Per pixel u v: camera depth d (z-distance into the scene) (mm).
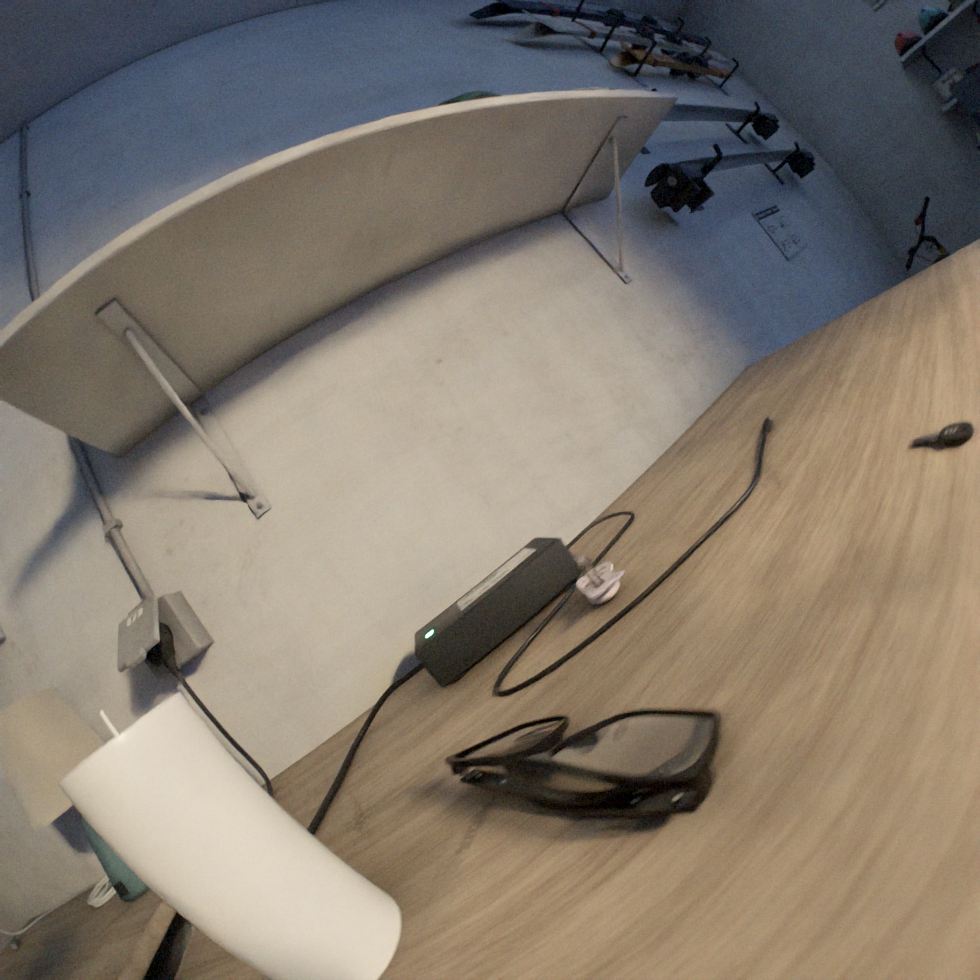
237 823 110
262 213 309
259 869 102
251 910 88
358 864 184
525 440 599
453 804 203
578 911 97
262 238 338
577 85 862
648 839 112
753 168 1042
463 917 117
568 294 670
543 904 107
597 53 970
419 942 110
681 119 864
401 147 342
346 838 218
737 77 1405
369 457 537
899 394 222
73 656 372
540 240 680
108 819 79
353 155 315
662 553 336
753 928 57
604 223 736
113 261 226
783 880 65
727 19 1196
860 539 162
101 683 379
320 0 710
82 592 394
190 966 109
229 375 502
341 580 500
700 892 79
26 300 410
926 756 61
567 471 607
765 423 384
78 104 463
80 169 460
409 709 388
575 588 401
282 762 433
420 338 585
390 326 577
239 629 454
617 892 97
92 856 294
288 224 346
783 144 1258
